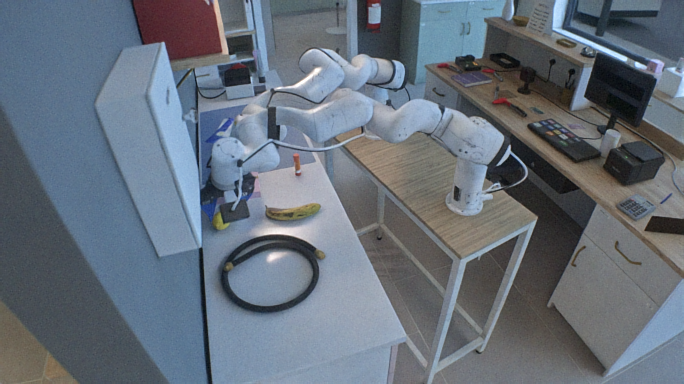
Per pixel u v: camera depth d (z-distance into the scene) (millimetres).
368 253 2306
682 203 1424
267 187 1359
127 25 759
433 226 1224
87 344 459
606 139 1667
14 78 302
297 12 6900
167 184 600
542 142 1816
